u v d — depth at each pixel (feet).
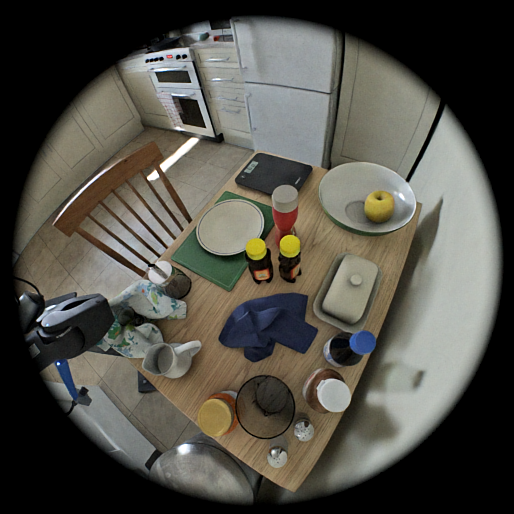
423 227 1.951
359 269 1.511
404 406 0.849
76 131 6.046
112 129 7.082
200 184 6.094
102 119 6.597
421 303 1.254
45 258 5.684
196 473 1.473
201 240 1.969
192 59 4.534
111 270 5.096
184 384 1.483
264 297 1.657
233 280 1.799
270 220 2.044
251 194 2.264
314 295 1.670
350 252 1.801
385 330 1.680
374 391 1.258
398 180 1.791
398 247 1.762
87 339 1.173
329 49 2.884
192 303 1.772
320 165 4.980
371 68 3.065
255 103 4.514
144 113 7.535
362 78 3.299
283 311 1.594
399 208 1.773
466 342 0.665
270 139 5.151
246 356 1.520
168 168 6.690
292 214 1.469
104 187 2.241
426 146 3.805
